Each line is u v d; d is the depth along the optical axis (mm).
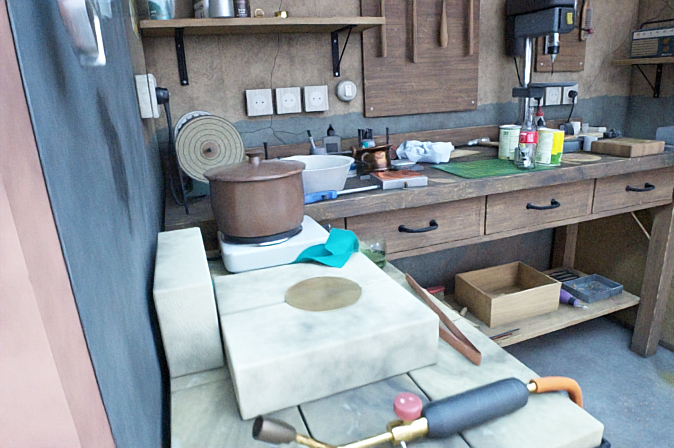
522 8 1568
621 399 1518
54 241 204
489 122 1826
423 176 1125
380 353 472
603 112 2037
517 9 1592
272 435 329
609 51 1954
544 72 1857
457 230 1224
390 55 1581
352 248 778
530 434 395
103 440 228
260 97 1447
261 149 1503
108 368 260
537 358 1786
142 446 320
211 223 936
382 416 431
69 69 279
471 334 562
